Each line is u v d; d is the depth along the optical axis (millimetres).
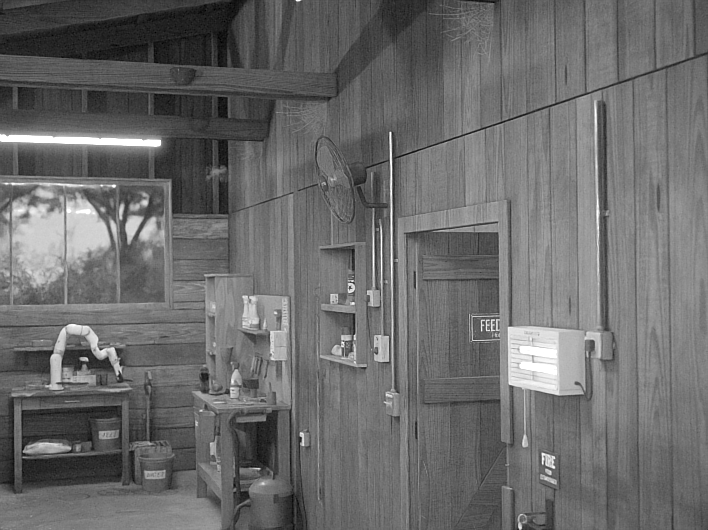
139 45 9417
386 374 5361
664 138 3011
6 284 18749
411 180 4995
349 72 5948
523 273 3871
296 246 7139
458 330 5107
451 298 5097
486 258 5145
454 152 4492
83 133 7534
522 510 3890
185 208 9532
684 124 2919
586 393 3439
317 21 6594
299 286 7070
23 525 7345
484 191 4198
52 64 5642
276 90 6054
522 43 3868
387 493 5356
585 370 3444
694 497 2885
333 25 6249
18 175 9056
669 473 2997
